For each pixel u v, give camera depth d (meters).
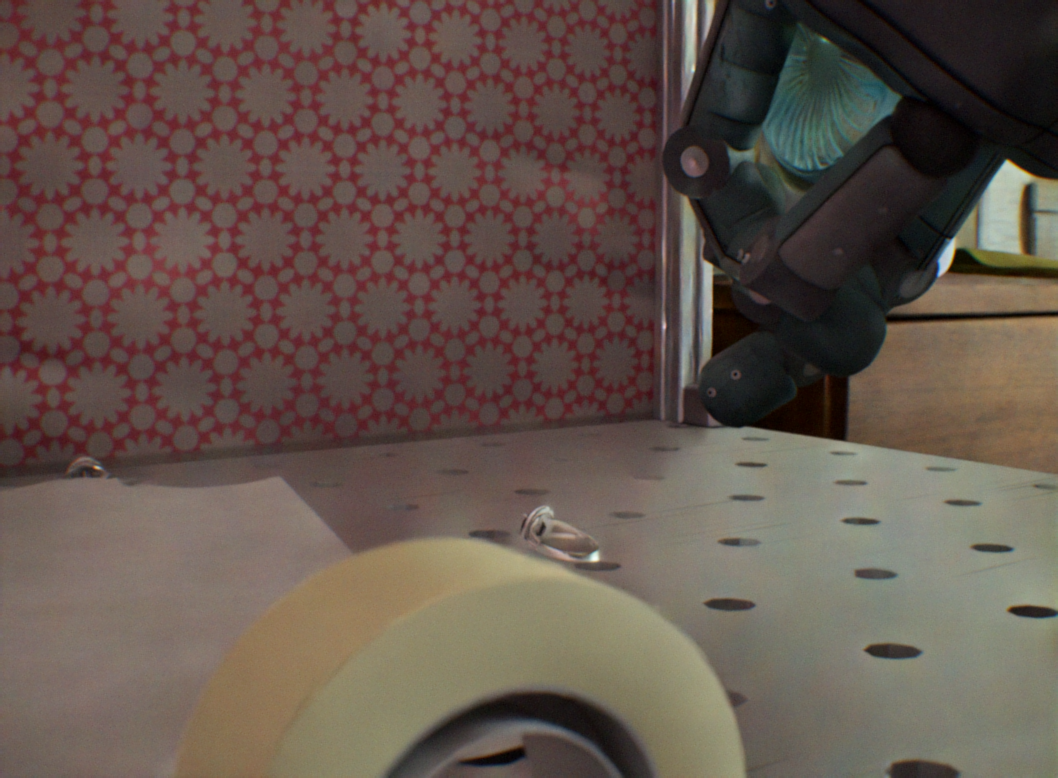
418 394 0.610
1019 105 0.276
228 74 0.545
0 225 0.498
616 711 0.136
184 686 0.270
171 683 0.272
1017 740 0.243
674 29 0.656
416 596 0.126
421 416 0.612
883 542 0.410
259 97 0.554
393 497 0.480
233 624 0.316
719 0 0.328
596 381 0.666
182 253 0.542
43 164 0.505
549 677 0.131
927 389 0.922
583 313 0.657
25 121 0.500
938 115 0.278
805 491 0.494
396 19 0.586
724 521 0.442
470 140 0.613
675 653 0.138
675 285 0.668
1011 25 0.269
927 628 0.317
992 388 0.965
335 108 0.574
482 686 0.127
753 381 0.377
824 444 0.608
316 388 0.581
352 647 0.122
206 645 0.299
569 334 0.654
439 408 0.617
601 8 0.647
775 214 0.342
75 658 0.287
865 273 0.368
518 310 0.636
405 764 0.129
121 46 0.518
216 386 0.555
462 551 0.139
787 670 0.287
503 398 0.636
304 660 0.124
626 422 0.678
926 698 0.268
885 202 0.293
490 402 0.632
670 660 0.138
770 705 0.265
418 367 0.609
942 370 0.930
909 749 0.240
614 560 0.388
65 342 0.517
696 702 0.140
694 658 0.140
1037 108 0.280
